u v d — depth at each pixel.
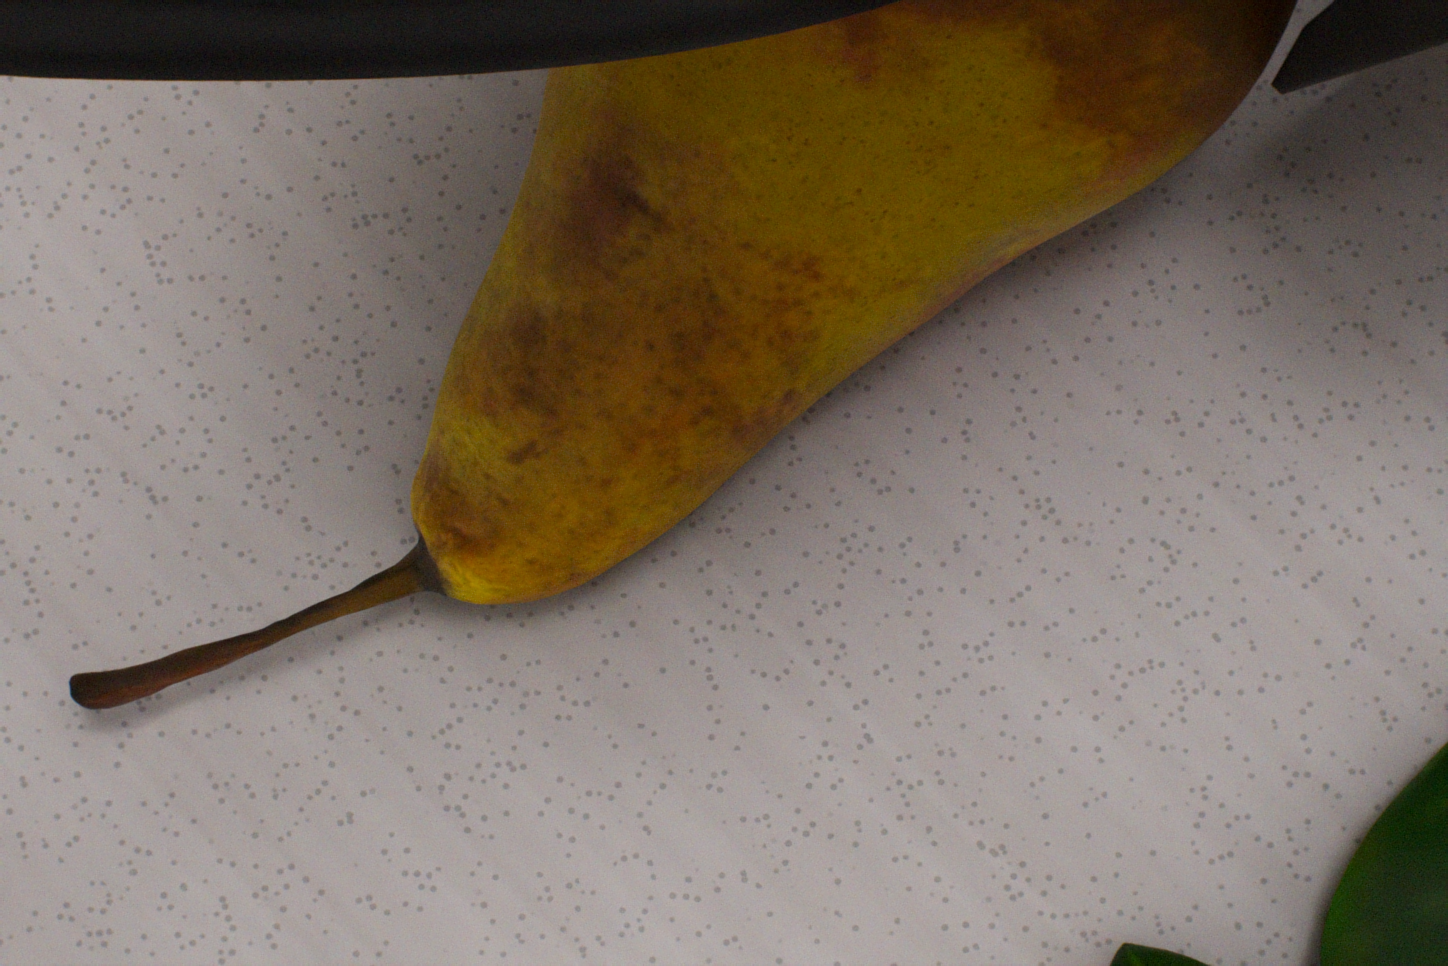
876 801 0.420
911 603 0.425
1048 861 0.418
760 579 0.425
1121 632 0.424
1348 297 0.433
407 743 0.421
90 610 0.424
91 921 0.416
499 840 0.418
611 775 0.420
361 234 0.434
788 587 0.425
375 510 0.426
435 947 0.416
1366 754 0.421
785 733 0.421
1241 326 0.432
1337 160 0.437
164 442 0.428
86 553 0.425
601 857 0.418
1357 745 0.422
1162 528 0.427
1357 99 0.438
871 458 0.428
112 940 0.415
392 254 0.433
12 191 0.434
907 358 0.431
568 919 0.416
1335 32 0.382
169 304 0.432
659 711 0.422
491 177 0.435
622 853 0.418
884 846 0.419
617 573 0.425
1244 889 0.418
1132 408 0.430
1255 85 0.439
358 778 0.420
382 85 0.438
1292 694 0.423
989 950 0.416
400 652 0.423
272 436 0.428
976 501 0.427
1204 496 0.428
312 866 0.417
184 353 0.430
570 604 0.424
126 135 0.436
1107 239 0.434
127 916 0.416
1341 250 0.434
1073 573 0.426
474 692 0.422
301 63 0.245
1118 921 0.417
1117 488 0.428
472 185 0.435
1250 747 0.421
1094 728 0.422
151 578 0.424
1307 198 0.436
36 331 0.431
